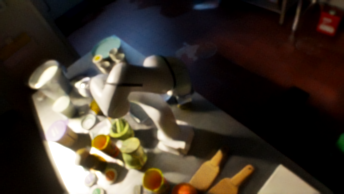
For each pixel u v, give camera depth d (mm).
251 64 2154
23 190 1944
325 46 2039
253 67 2123
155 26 3068
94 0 4142
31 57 2027
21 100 2188
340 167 1019
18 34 1824
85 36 3477
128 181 847
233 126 873
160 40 2822
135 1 3782
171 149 842
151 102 700
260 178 724
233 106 1911
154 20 3180
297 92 1892
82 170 934
